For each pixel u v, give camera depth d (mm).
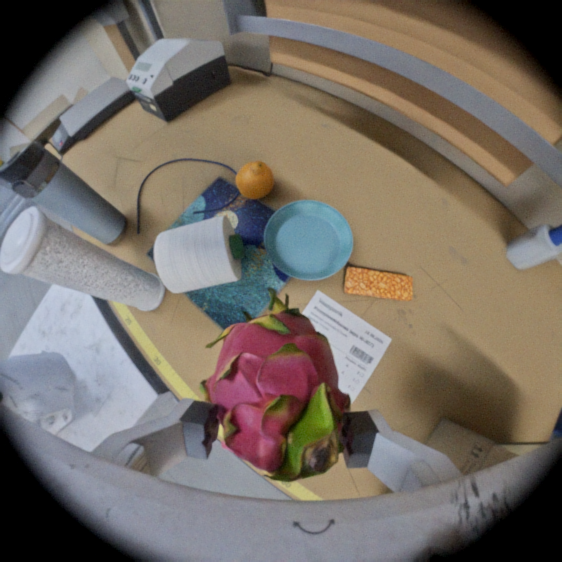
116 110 556
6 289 1325
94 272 199
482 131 202
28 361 234
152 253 376
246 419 66
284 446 57
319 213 381
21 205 1494
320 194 407
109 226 343
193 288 305
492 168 227
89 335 324
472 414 273
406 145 453
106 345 318
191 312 345
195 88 481
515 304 328
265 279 355
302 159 436
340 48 219
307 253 363
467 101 173
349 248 348
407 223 385
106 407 283
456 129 229
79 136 507
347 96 505
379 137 460
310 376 81
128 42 703
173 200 416
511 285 340
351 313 338
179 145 471
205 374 314
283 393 72
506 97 149
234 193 409
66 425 262
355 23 192
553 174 148
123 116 553
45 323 330
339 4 178
